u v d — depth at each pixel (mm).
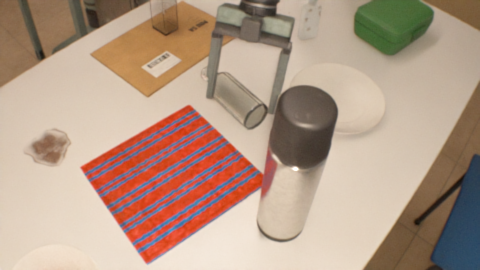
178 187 677
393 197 675
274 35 669
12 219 626
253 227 637
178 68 870
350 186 690
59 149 725
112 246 607
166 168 702
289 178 488
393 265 1341
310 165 467
